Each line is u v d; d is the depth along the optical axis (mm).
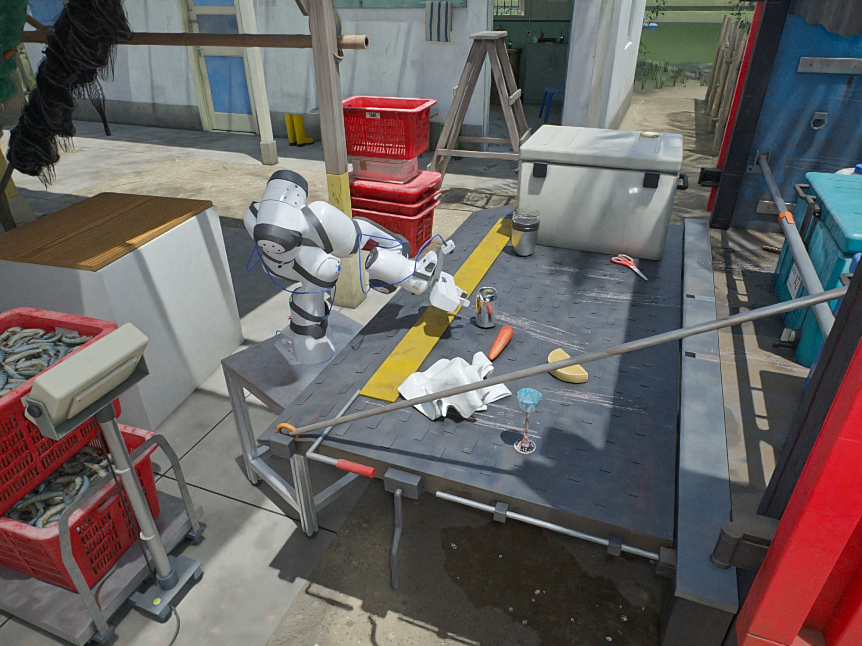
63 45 3048
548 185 2192
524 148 2159
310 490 1894
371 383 1514
